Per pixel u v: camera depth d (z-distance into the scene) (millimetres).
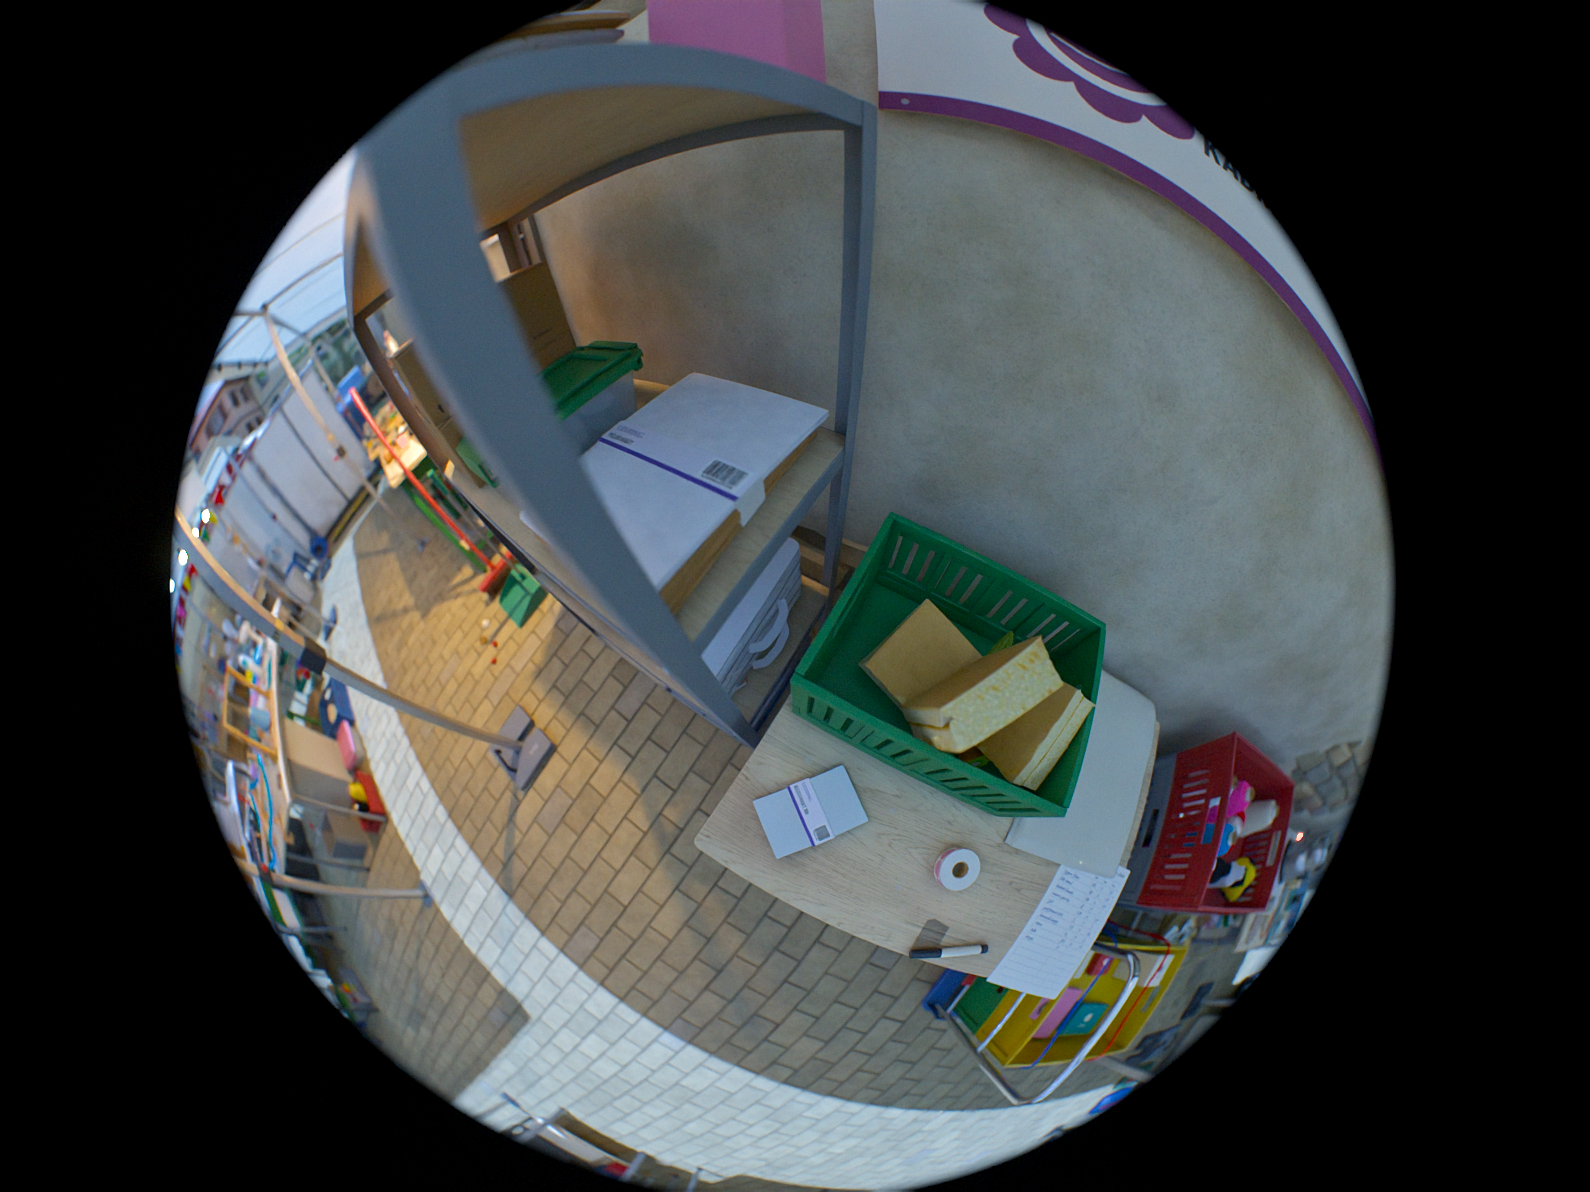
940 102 116
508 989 604
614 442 452
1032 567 584
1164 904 270
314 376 1134
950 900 418
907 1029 613
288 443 1128
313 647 362
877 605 679
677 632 316
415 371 306
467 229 51
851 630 657
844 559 911
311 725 959
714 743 1246
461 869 894
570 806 1114
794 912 929
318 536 1826
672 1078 468
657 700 1330
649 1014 670
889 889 441
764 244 381
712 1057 565
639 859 1027
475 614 1551
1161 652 484
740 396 489
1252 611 273
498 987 592
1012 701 323
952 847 466
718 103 116
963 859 432
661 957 822
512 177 139
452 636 1493
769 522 432
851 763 553
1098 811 437
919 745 381
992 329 340
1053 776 377
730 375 628
